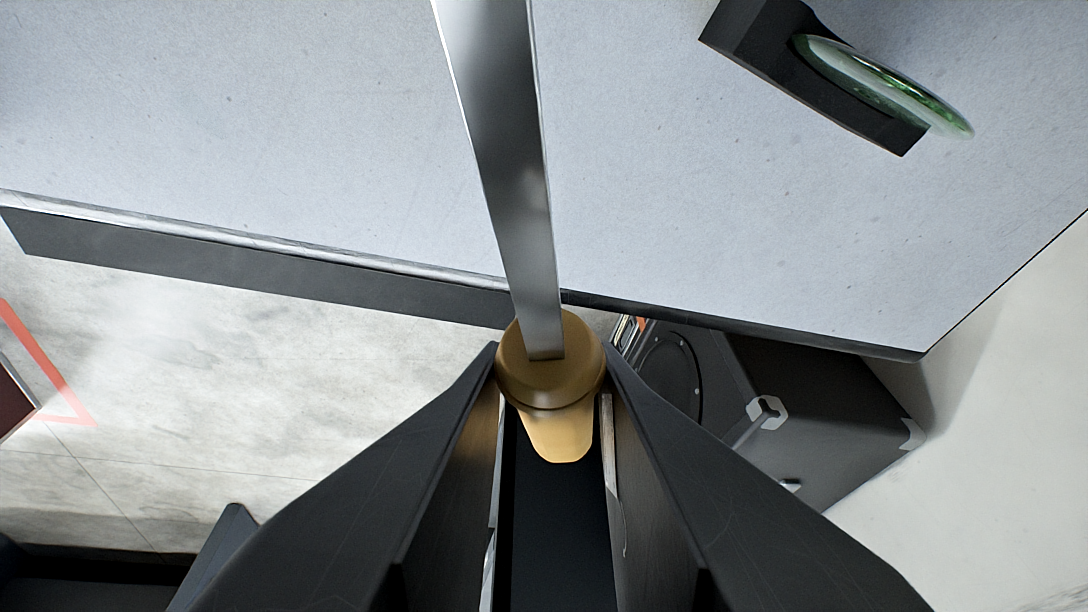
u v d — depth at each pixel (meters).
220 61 0.227
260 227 0.290
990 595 0.590
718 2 0.213
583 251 0.305
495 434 0.105
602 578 0.995
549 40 0.223
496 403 0.106
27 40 0.220
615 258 0.309
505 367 0.089
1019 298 0.612
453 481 0.068
